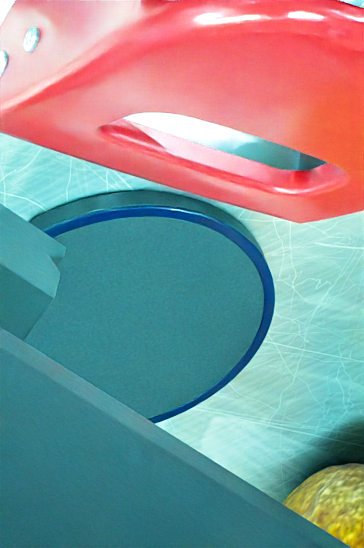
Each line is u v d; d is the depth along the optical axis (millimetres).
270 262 493
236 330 499
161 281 475
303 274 501
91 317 479
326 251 495
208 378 512
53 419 105
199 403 520
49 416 105
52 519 94
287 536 112
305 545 112
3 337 111
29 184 448
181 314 488
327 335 524
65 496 98
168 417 521
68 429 105
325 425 559
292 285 503
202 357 504
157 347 496
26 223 158
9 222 155
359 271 506
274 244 488
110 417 110
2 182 445
